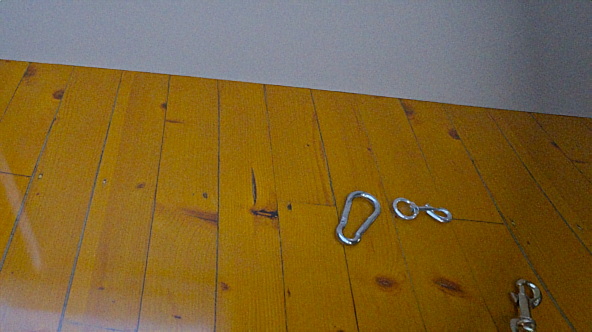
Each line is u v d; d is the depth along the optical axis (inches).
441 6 23.23
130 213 22.02
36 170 24.00
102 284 19.17
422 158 24.51
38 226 21.38
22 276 19.37
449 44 24.89
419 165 24.12
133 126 26.55
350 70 27.58
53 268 19.72
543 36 23.41
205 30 27.20
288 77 28.82
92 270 19.68
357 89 28.60
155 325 17.78
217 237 20.98
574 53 23.88
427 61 26.04
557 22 22.67
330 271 19.44
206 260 20.06
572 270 19.10
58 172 23.92
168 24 27.29
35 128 26.37
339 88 28.79
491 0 22.41
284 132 26.19
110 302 18.54
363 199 22.45
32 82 29.53
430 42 25.03
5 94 28.63
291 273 19.45
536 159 24.33
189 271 19.66
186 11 26.42
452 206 21.92
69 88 29.09
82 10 27.45
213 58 28.66
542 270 19.09
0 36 29.91
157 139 25.78
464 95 27.43
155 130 26.31
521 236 20.45
